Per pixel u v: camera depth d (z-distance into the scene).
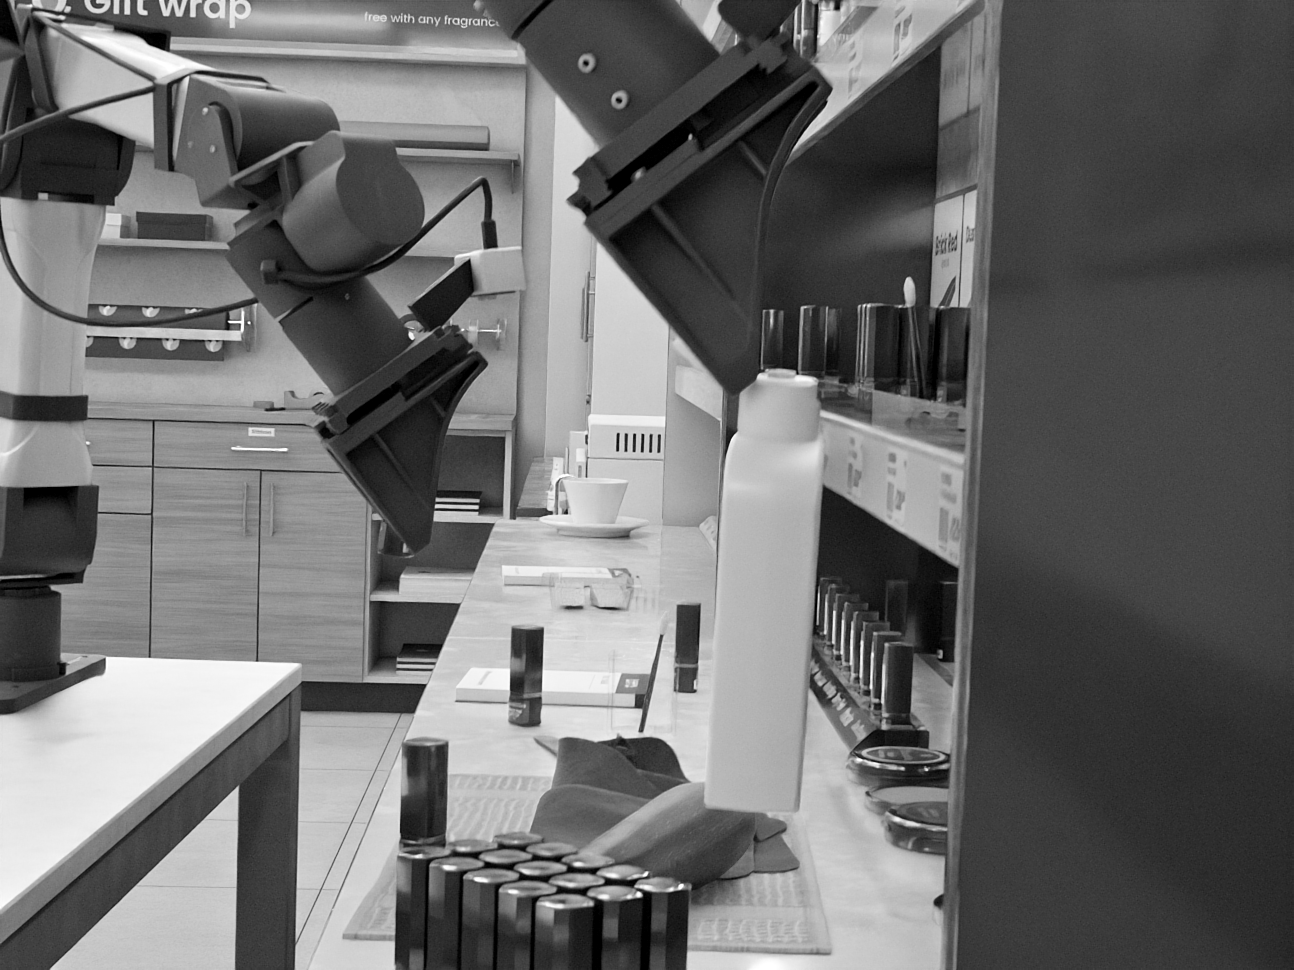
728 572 0.800
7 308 1.444
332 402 1.238
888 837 1.222
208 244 6.388
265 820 1.630
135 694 1.498
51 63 1.376
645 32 0.793
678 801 1.069
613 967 0.814
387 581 6.717
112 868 1.135
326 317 1.234
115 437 6.255
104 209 1.453
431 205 6.646
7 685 1.459
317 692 6.418
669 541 2.971
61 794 1.178
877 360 1.394
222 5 6.476
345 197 1.173
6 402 1.442
